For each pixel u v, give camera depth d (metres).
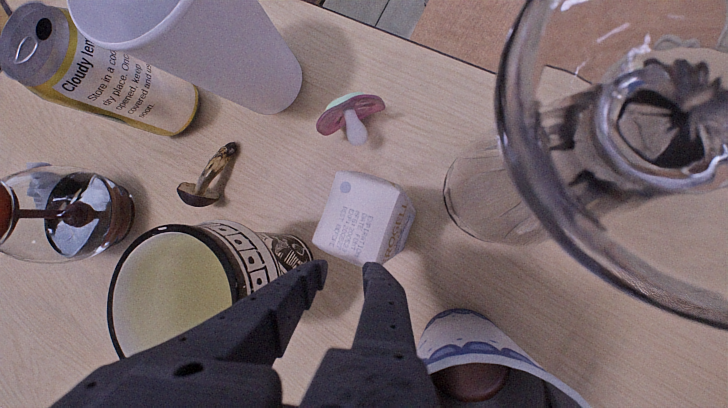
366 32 0.250
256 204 0.262
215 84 0.192
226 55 0.171
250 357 0.069
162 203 0.288
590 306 0.194
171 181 0.287
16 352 0.319
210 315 0.189
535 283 0.203
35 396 0.306
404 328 0.069
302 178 0.253
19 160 0.344
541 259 0.203
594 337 0.192
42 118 0.341
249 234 0.164
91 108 0.210
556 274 0.200
